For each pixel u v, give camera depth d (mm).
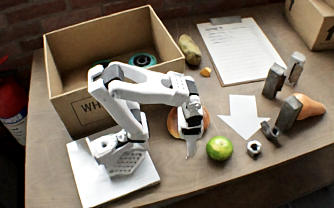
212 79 744
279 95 699
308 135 616
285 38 853
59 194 548
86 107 581
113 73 400
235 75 745
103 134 624
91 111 597
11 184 1309
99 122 635
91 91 392
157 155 603
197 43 845
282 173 1154
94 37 734
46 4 821
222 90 718
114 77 394
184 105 485
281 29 885
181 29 895
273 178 1142
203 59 797
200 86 730
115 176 548
